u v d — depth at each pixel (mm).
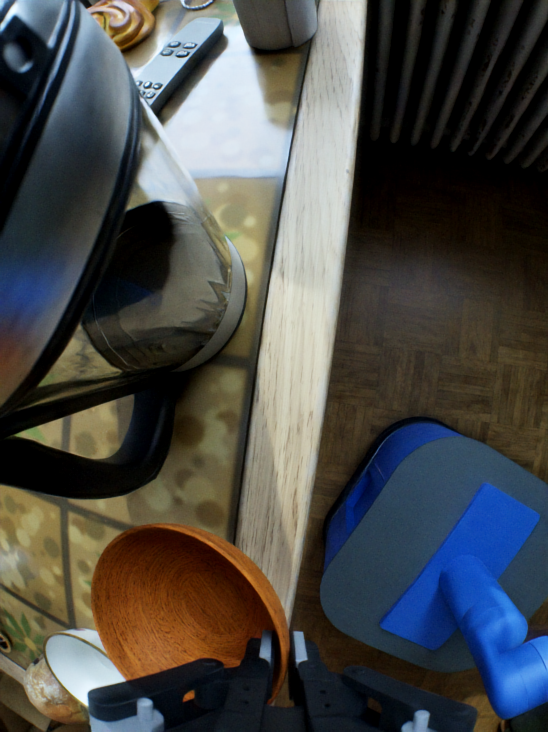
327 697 84
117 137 68
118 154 70
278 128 265
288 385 254
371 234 906
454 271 871
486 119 581
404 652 562
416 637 552
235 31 279
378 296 897
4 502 291
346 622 583
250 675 103
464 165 875
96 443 275
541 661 250
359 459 886
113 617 166
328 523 840
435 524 571
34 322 66
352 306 905
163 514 264
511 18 311
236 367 261
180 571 191
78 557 275
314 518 895
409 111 776
